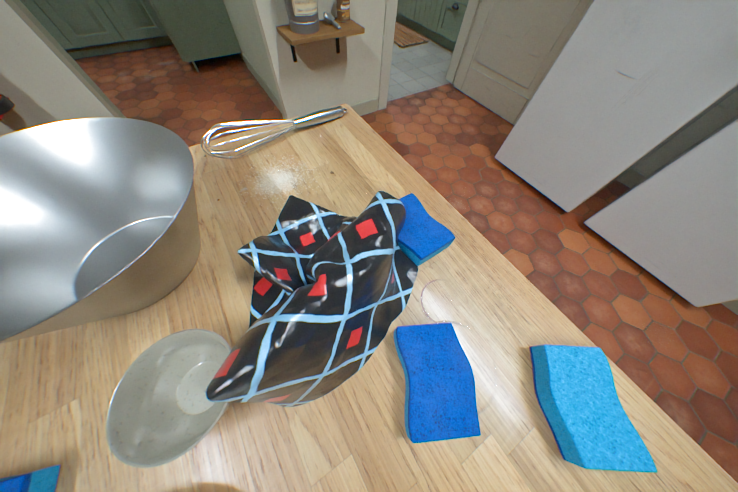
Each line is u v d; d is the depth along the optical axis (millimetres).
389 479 200
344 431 216
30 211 260
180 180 287
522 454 212
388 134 1765
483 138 1786
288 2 1055
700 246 976
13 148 244
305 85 1493
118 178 296
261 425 216
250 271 298
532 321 278
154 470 197
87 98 1040
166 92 1958
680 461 214
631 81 933
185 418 209
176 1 1791
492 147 1730
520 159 1450
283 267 269
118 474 195
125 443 176
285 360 158
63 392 223
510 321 277
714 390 931
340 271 189
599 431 201
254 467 201
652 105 915
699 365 979
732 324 1079
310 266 217
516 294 295
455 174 1555
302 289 188
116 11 2100
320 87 1554
